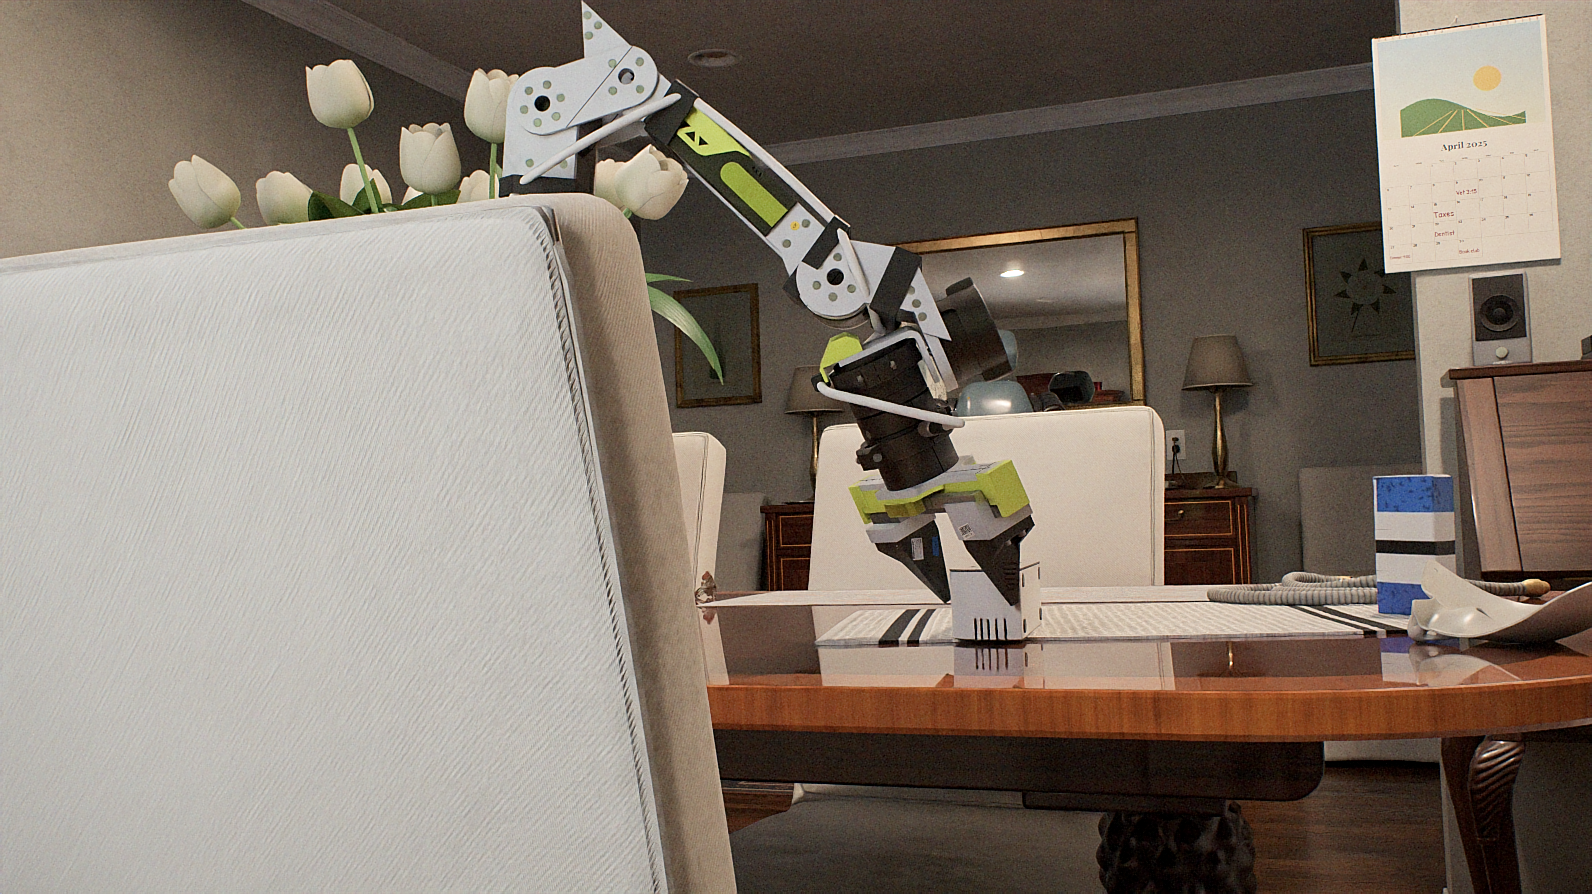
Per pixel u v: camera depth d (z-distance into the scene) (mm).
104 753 596
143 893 605
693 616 542
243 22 3983
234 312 515
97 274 533
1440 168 2492
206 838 586
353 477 516
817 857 1498
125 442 549
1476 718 686
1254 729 690
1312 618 1084
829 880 1403
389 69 4609
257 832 575
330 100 1299
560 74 997
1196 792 799
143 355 534
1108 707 714
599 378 486
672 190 1317
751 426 6047
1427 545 1070
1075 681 757
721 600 1651
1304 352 5251
